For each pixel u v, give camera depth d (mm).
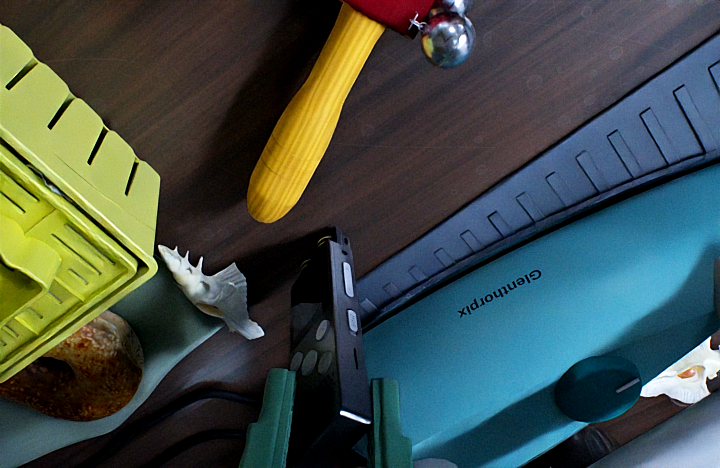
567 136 320
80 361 340
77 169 250
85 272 256
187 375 398
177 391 406
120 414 409
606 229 321
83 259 255
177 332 376
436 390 321
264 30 281
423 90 302
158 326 372
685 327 291
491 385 312
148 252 259
